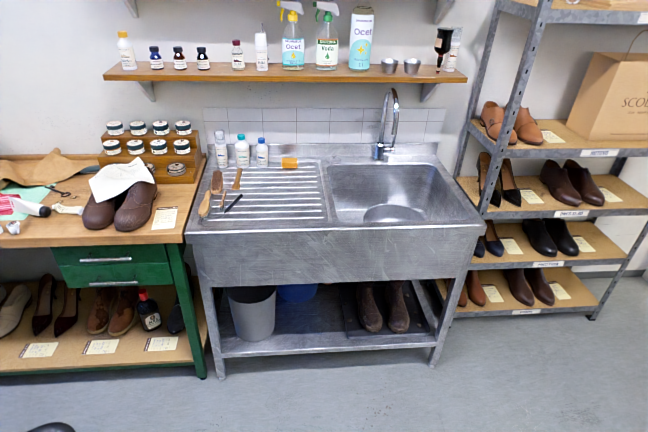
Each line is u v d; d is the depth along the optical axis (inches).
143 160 65.24
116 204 59.38
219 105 68.37
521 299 86.50
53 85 64.18
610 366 79.87
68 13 58.77
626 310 92.58
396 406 71.52
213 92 67.06
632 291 97.86
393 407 71.35
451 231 57.96
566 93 72.73
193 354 69.97
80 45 61.29
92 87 64.89
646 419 70.97
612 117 65.08
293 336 73.72
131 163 65.20
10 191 61.28
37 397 70.69
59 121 67.48
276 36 63.05
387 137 74.15
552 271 95.82
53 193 61.32
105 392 71.90
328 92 68.78
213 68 61.04
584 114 67.55
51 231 53.53
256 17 61.29
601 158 81.31
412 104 71.32
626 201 74.26
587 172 74.68
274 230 55.15
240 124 70.26
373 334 74.54
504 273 93.37
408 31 64.37
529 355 81.43
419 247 59.45
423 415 70.30
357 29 58.62
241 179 67.08
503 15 64.27
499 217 70.78
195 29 61.47
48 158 65.27
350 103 70.22
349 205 76.98
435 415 70.37
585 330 87.29
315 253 58.32
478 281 88.05
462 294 85.97
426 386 74.96
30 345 72.05
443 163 78.69
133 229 53.93
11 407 69.05
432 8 62.77
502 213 70.33
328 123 71.60
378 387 74.48
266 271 59.43
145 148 67.32
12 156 69.29
